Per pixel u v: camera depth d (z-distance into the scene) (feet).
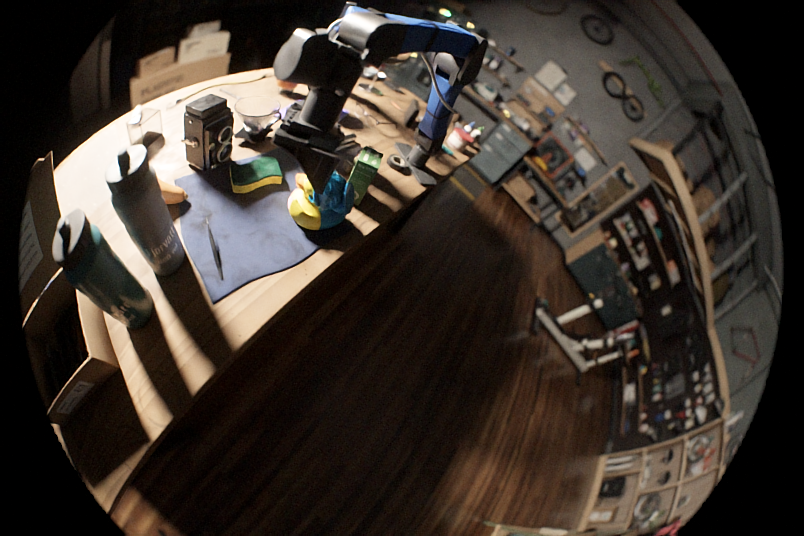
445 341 4.965
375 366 3.991
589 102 6.451
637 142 5.476
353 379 3.692
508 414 4.777
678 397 4.123
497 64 7.356
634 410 6.306
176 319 0.781
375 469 3.012
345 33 0.645
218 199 1.158
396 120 2.767
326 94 0.813
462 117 10.322
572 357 7.083
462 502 3.156
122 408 0.381
